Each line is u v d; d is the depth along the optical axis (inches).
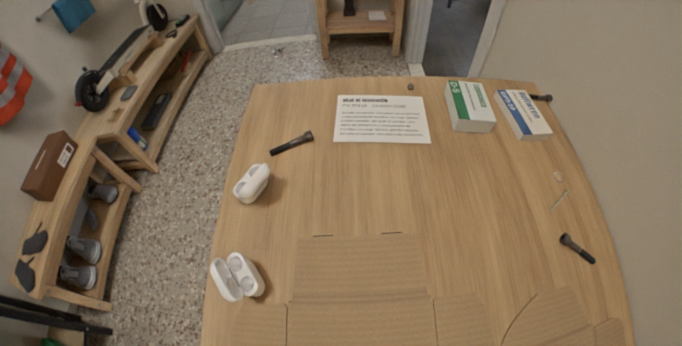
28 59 22.53
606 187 11.82
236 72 68.79
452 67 66.86
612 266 10.05
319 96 17.39
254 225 12.49
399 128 15.58
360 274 11.02
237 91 63.87
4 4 14.06
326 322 9.91
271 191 13.52
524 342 8.77
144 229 43.15
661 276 6.96
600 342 7.92
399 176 13.80
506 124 15.71
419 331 9.56
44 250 21.75
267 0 99.51
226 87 65.21
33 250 21.19
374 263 11.26
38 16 22.00
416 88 17.62
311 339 9.52
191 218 44.58
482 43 25.95
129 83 43.16
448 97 16.32
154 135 51.19
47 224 24.12
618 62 9.70
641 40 7.61
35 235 22.62
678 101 6.13
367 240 11.86
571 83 14.23
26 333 17.99
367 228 12.30
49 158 25.84
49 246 22.27
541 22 16.01
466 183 13.43
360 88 17.71
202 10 62.26
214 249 11.79
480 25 82.41
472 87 15.96
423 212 12.64
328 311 10.17
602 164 12.14
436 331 9.56
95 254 32.97
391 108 16.53
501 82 18.14
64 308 28.86
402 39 70.07
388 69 66.23
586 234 11.29
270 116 16.54
